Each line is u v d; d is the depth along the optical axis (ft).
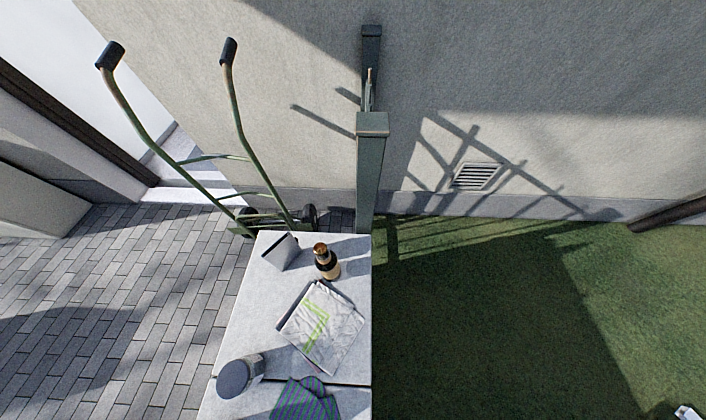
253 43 2.311
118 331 4.070
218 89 2.796
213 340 3.972
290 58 2.424
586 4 1.912
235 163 4.107
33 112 3.904
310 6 2.018
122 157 5.219
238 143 3.636
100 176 4.947
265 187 4.734
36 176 4.863
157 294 4.446
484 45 2.223
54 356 3.855
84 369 3.743
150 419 3.374
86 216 5.568
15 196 4.465
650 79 2.431
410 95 2.738
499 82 2.542
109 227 5.373
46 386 3.616
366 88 2.247
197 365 3.761
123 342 3.967
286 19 2.114
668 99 2.621
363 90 2.502
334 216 5.498
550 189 4.338
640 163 3.583
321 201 5.150
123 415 3.403
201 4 2.045
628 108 2.747
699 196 4.298
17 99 3.717
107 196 5.463
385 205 5.167
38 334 4.054
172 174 6.397
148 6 2.078
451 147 3.479
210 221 5.446
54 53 4.632
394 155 3.704
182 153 6.926
